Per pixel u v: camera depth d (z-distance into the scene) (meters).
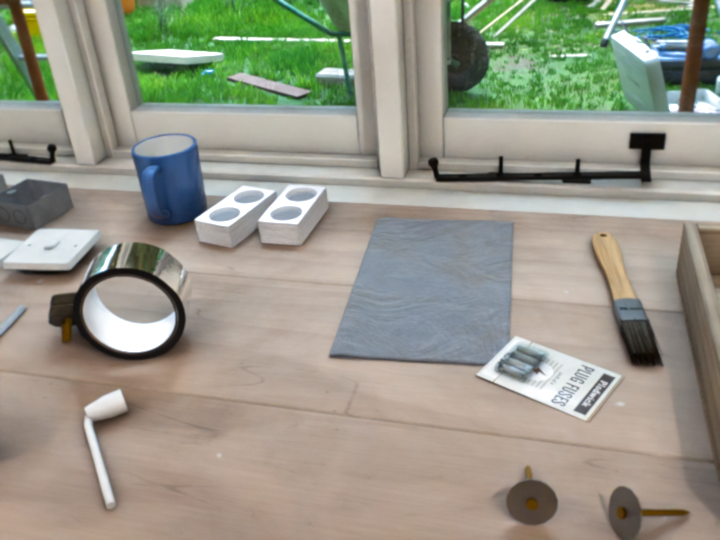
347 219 0.964
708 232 0.755
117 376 0.720
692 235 0.744
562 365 0.682
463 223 0.926
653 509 0.525
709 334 0.616
